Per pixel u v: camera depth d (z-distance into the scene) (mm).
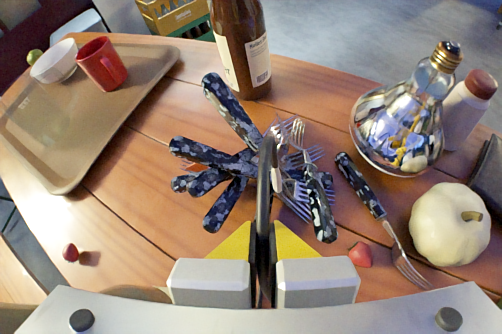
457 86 219
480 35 1447
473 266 194
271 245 80
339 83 354
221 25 253
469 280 189
